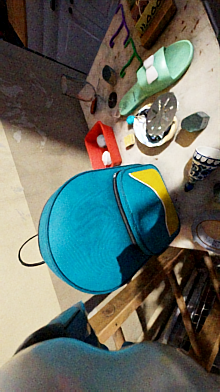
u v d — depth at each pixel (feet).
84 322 0.216
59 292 1.591
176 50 1.034
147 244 0.943
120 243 0.941
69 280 0.739
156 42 1.167
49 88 2.179
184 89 1.092
